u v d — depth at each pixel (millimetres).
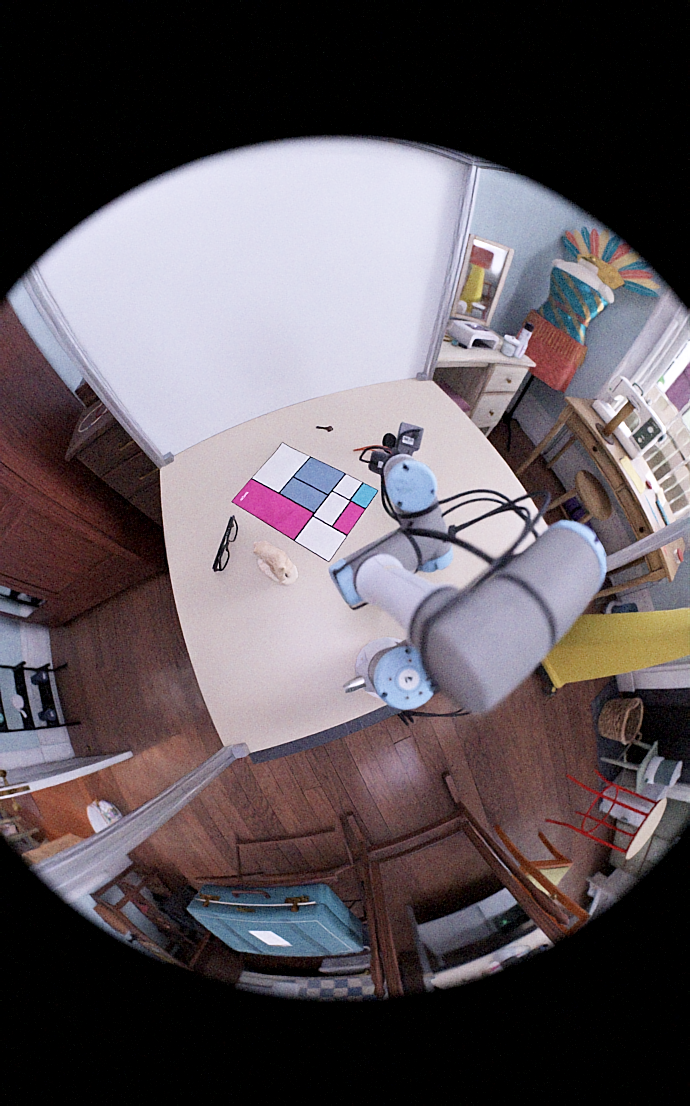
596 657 718
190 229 132
